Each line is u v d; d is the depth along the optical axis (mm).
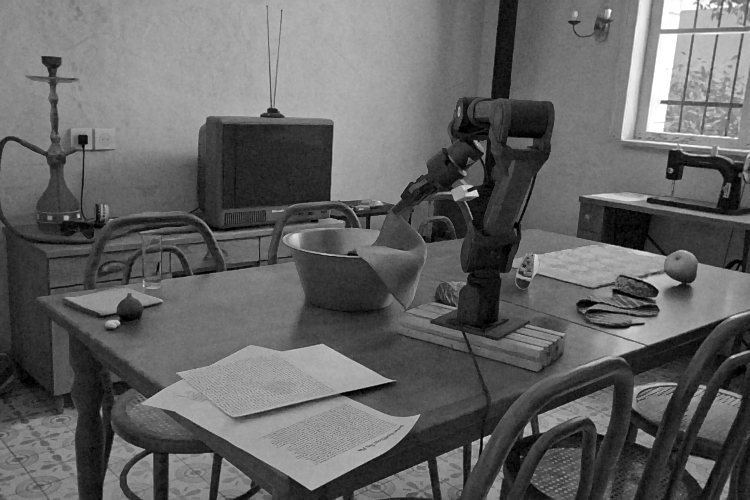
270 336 1374
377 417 1061
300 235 1685
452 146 1486
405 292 1523
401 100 4107
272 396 1109
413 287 1548
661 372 3449
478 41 4423
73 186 3015
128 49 3053
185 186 3341
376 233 1742
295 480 896
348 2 3738
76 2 2887
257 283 1728
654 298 1791
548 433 963
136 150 3158
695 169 3562
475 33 4393
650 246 3772
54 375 2619
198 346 1304
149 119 3169
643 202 3400
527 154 1162
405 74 4089
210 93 3333
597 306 1626
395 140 4137
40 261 2590
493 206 1245
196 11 3215
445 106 4347
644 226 3643
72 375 2670
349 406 1091
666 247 3710
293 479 894
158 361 1226
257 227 3109
